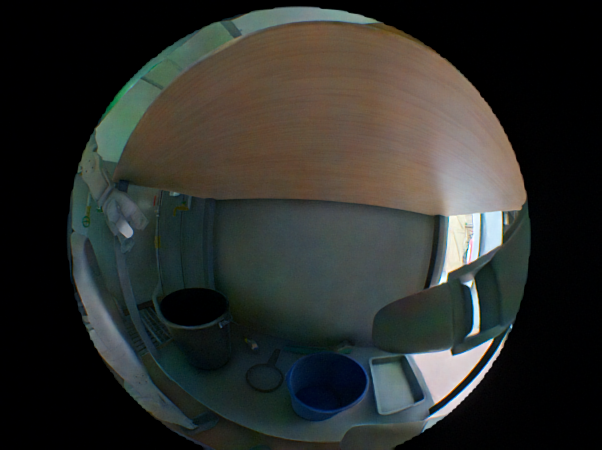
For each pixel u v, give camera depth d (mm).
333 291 566
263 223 613
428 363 342
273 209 601
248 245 635
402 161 153
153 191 730
